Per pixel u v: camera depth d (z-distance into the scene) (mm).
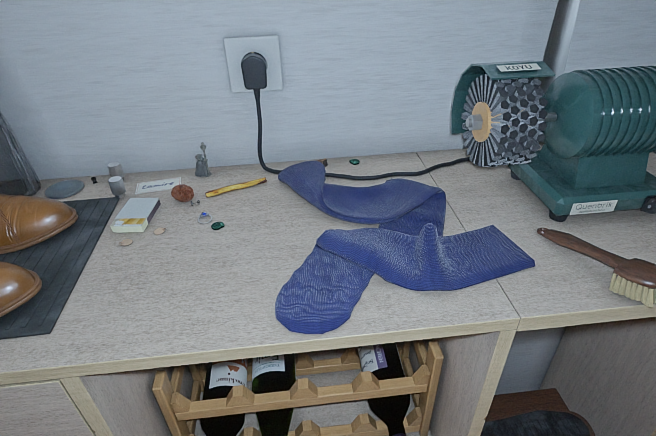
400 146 765
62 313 470
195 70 653
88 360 418
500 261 509
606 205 568
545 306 460
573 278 494
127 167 731
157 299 484
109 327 452
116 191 649
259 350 431
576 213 570
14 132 676
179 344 431
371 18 638
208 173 715
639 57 719
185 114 690
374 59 673
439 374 652
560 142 565
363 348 809
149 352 424
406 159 749
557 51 654
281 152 746
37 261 538
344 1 621
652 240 547
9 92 642
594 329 1007
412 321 448
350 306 459
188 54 639
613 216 592
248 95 683
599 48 702
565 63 658
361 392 669
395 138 755
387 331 438
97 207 639
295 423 784
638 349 878
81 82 645
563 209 565
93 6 590
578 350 1072
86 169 725
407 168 722
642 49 711
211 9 608
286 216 613
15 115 662
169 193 675
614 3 664
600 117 517
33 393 431
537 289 481
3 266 466
